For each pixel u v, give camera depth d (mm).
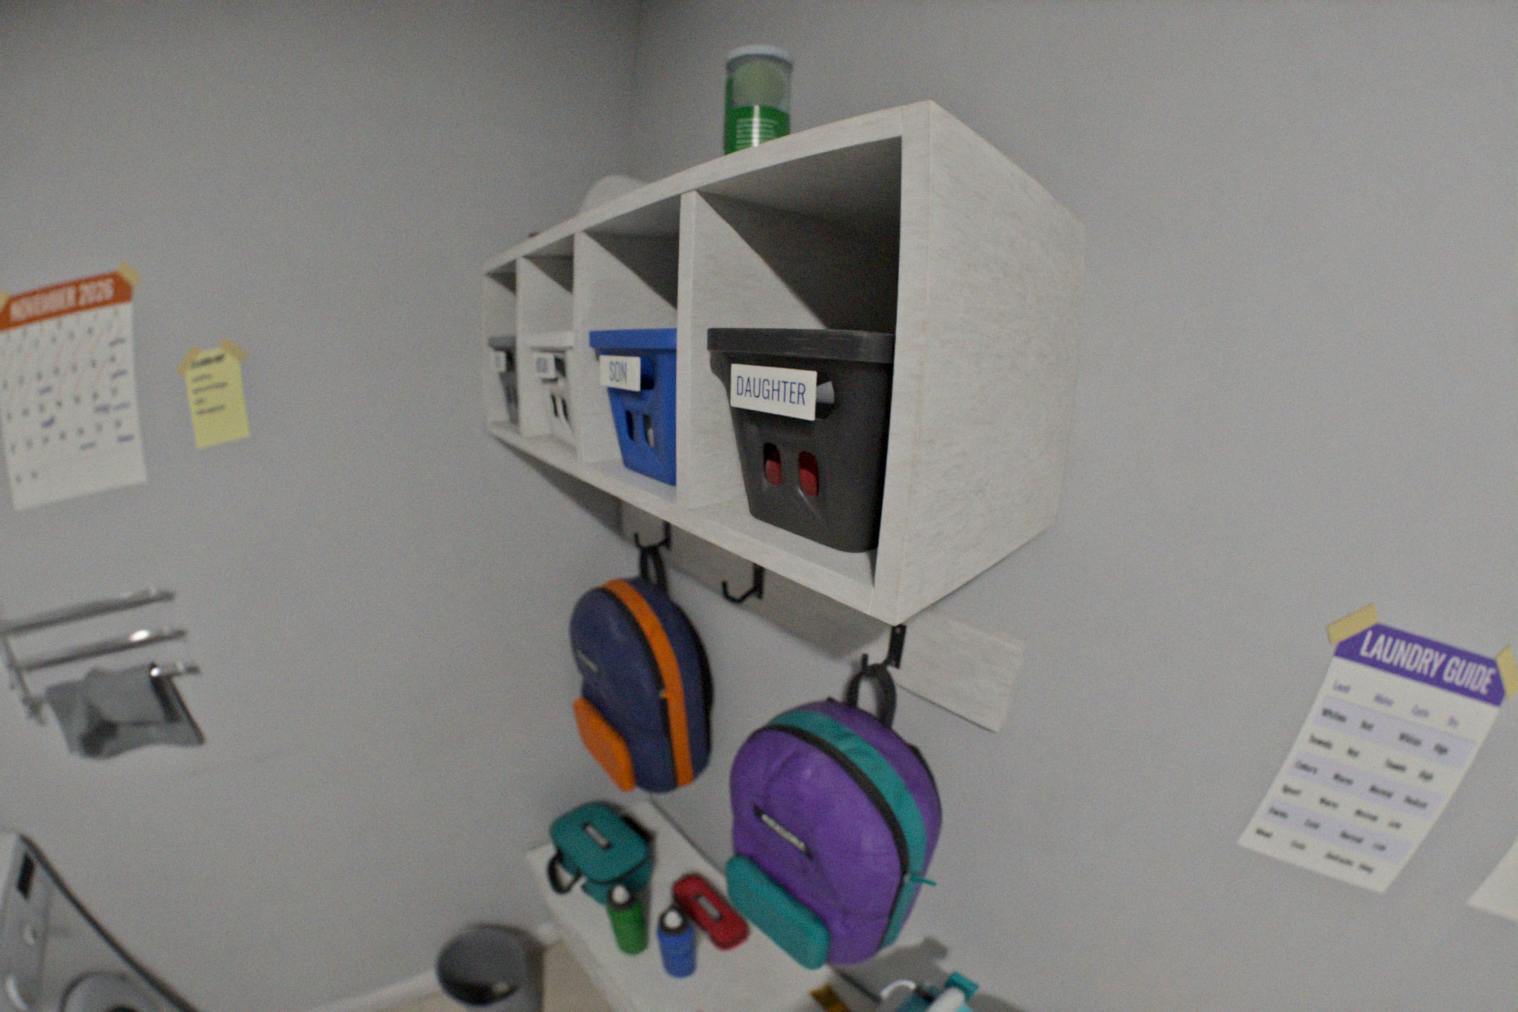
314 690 780
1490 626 168
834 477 362
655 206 442
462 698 1004
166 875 516
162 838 525
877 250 549
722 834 1156
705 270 415
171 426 538
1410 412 231
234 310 577
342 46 542
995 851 609
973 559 378
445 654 964
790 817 599
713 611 999
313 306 670
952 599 622
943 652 620
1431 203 168
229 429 613
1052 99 411
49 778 338
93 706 411
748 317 456
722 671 1014
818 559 368
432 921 1005
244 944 631
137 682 482
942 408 298
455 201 783
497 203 835
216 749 635
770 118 511
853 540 372
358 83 591
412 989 954
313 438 722
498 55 732
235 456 629
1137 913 449
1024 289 348
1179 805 421
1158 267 387
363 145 640
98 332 405
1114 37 339
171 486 553
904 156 254
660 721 936
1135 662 461
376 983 887
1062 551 512
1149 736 450
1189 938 391
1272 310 316
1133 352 424
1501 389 151
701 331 428
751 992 855
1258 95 261
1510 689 140
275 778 725
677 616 979
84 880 347
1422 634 229
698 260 409
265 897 690
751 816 670
